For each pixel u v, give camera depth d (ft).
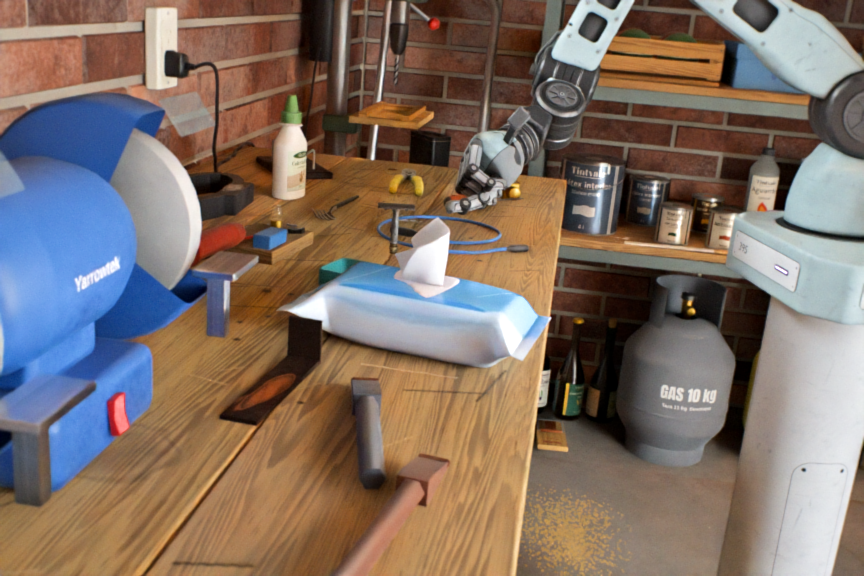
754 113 7.766
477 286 3.089
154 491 2.085
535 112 4.416
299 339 2.827
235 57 5.968
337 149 7.392
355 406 2.504
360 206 4.857
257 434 2.379
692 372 8.574
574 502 8.220
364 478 2.147
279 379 2.672
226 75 5.849
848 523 8.248
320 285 3.219
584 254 8.306
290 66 7.106
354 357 2.914
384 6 8.681
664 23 8.902
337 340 3.039
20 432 1.695
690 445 8.890
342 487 2.165
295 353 2.842
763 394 4.973
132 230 2.308
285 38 6.914
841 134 4.463
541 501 8.187
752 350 9.659
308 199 4.916
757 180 8.794
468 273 3.868
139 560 1.840
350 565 1.780
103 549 1.865
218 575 1.815
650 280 9.637
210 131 5.715
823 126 4.513
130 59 4.586
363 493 2.147
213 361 2.798
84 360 2.255
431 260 3.004
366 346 3.009
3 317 1.860
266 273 3.654
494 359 2.814
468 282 3.119
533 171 8.166
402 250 4.122
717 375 8.643
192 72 5.395
